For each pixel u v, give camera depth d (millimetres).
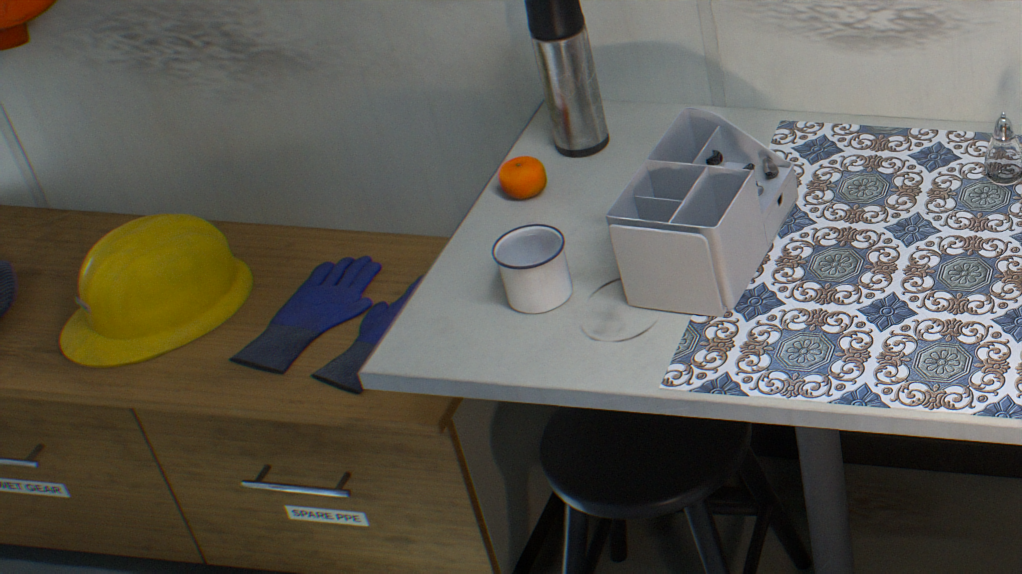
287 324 2455
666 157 2128
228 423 2384
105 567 2668
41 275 2582
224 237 2533
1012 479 2783
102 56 2520
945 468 2794
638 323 2010
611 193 2234
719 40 2340
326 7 2403
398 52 2434
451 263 2115
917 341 1967
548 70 2218
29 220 2702
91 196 2703
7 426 2461
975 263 2087
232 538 2549
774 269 2086
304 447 2392
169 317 2421
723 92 2391
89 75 2547
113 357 2401
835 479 2111
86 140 2630
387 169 2576
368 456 2384
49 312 2507
